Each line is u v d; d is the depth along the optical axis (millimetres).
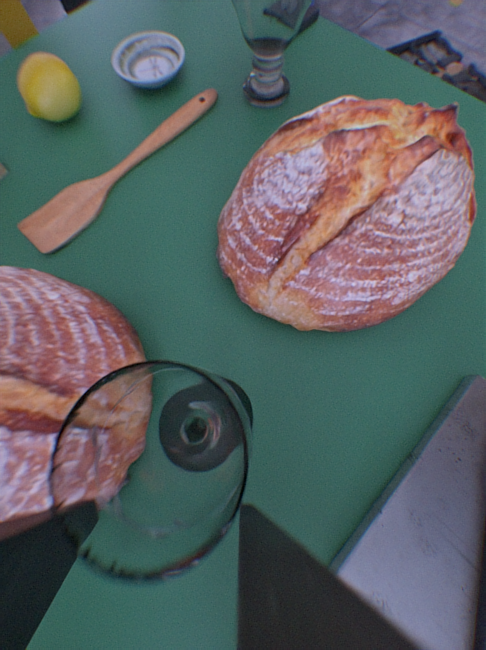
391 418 240
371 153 185
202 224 302
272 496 226
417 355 254
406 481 212
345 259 190
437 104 340
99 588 212
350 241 185
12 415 157
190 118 337
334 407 244
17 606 70
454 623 187
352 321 218
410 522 205
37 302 193
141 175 324
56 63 304
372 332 262
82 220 302
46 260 296
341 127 199
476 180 307
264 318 269
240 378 254
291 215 193
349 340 260
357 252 188
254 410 245
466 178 198
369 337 261
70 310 200
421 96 345
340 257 190
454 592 192
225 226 237
